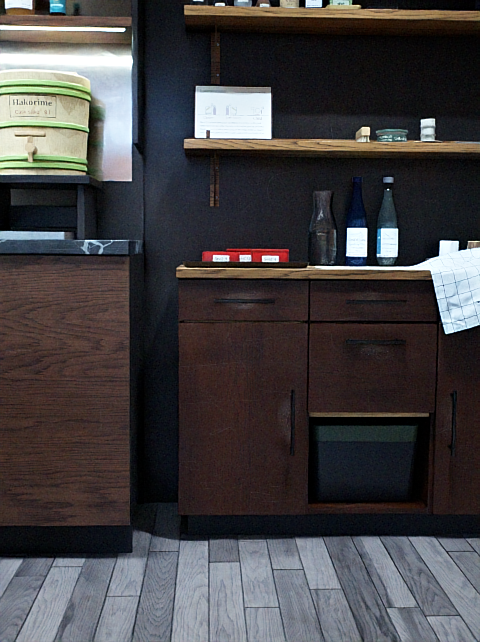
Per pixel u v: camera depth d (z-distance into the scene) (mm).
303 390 2527
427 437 2606
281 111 2837
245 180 2853
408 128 2859
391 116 2853
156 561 2399
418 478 2713
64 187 2630
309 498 2684
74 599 2139
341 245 2886
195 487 2542
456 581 2276
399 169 2870
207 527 2618
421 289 2513
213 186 2846
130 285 2358
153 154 2833
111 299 2332
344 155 2783
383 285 2508
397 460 2630
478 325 2530
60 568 2342
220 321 2521
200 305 2492
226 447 2534
